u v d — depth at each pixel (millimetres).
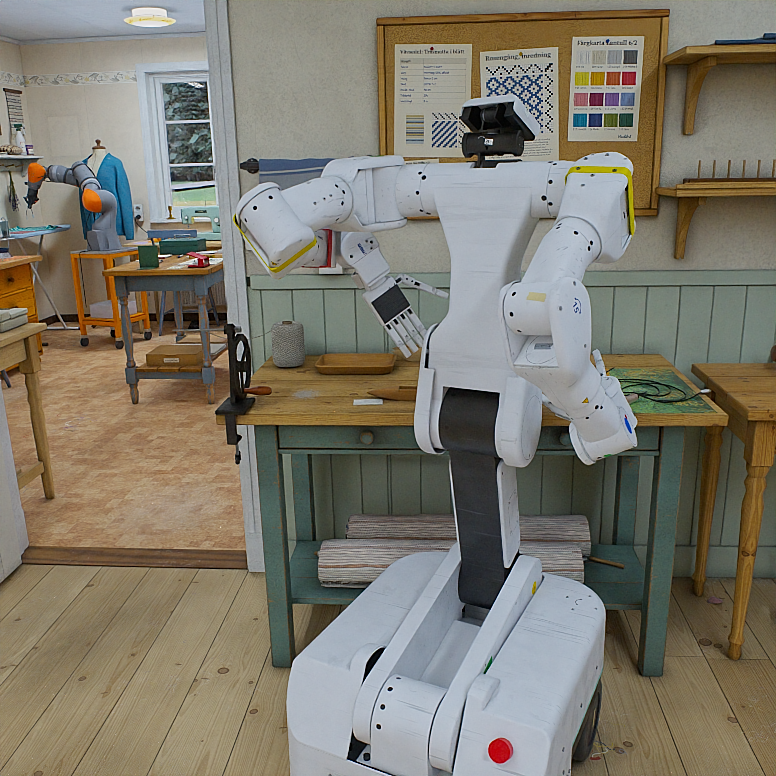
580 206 1250
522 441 1451
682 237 2155
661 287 2232
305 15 2101
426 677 1575
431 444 1552
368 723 1379
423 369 1516
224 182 2226
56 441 3866
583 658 1477
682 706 1879
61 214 6759
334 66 2132
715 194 1940
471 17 2054
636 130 2106
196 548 2736
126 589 2473
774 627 2187
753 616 2244
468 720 1333
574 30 2049
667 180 2150
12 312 2974
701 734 1783
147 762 1738
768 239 2172
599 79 2077
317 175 2124
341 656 1488
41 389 4816
